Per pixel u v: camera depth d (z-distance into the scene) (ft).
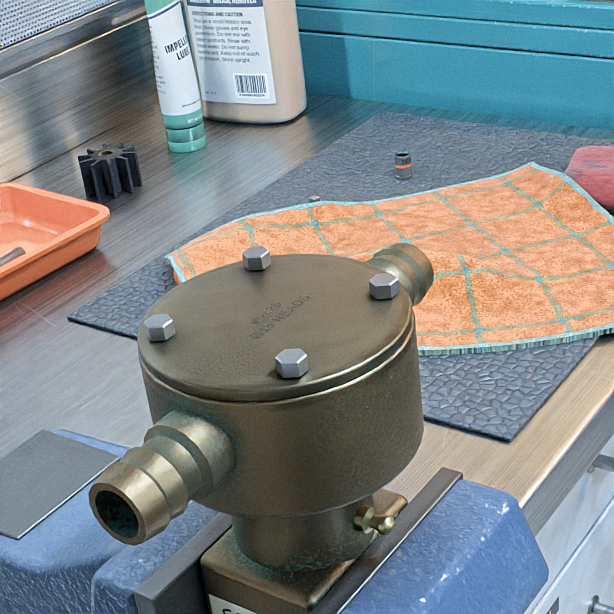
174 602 1.344
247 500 1.197
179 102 3.587
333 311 1.245
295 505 1.194
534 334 2.503
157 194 3.412
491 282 2.633
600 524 2.900
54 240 2.981
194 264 2.825
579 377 2.390
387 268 1.401
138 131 3.872
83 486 1.657
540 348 2.479
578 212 2.930
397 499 1.406
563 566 2.771
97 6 3.788
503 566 1.369
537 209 2.991
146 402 2.482
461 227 2.970
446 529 1.365
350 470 1.192
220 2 3.638
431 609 1.272
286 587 1.298
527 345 2.482
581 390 2.351
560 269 2.726
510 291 2.628
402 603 1.271
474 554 1.337
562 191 2.984
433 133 3.559
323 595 1.292
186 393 1.165
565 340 2.486
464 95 3.761
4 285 2.909
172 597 1.339
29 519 1.604
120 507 1.145
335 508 1.207
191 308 1.284
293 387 1.132
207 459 1.140
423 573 1.307
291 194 3.288
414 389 1.242
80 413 2.473
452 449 2.231
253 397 1.136
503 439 2.236
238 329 1.234
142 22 3.938
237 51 3.697
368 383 1.163
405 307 1.236
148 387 1.224
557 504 2.208
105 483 1.097
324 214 3.045
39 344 2.740
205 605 1.394
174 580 1.337
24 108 3.606
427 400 2.361
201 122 3.668
